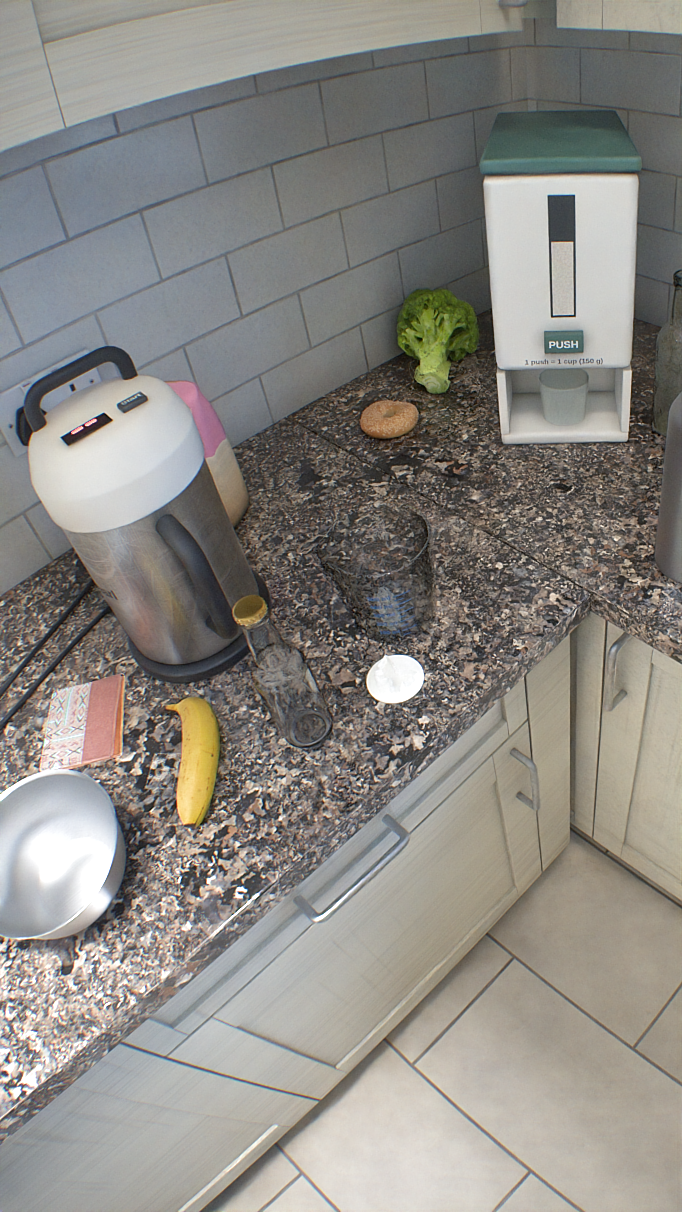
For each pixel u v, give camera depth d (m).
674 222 1.126
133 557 0.596
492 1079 1.123
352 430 1.052
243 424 1.033
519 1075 1.129
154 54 0.441
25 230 0.653
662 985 1.248
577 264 0.817
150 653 0.695
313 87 0.846
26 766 0.629
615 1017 1.206
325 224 0.979
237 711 0.687
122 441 0.539
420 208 1.102
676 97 0.982
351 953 0.822
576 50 1.034
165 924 0.521
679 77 0.957
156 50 0.440
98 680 0.706
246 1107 0.773
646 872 1.265
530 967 1.286
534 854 1.194
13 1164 0.451
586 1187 0.973
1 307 0.671
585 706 1.035
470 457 0.990
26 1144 0.459
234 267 0.898
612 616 0.802
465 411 1.077
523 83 1.127
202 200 0.812
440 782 0.790
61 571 0.845
